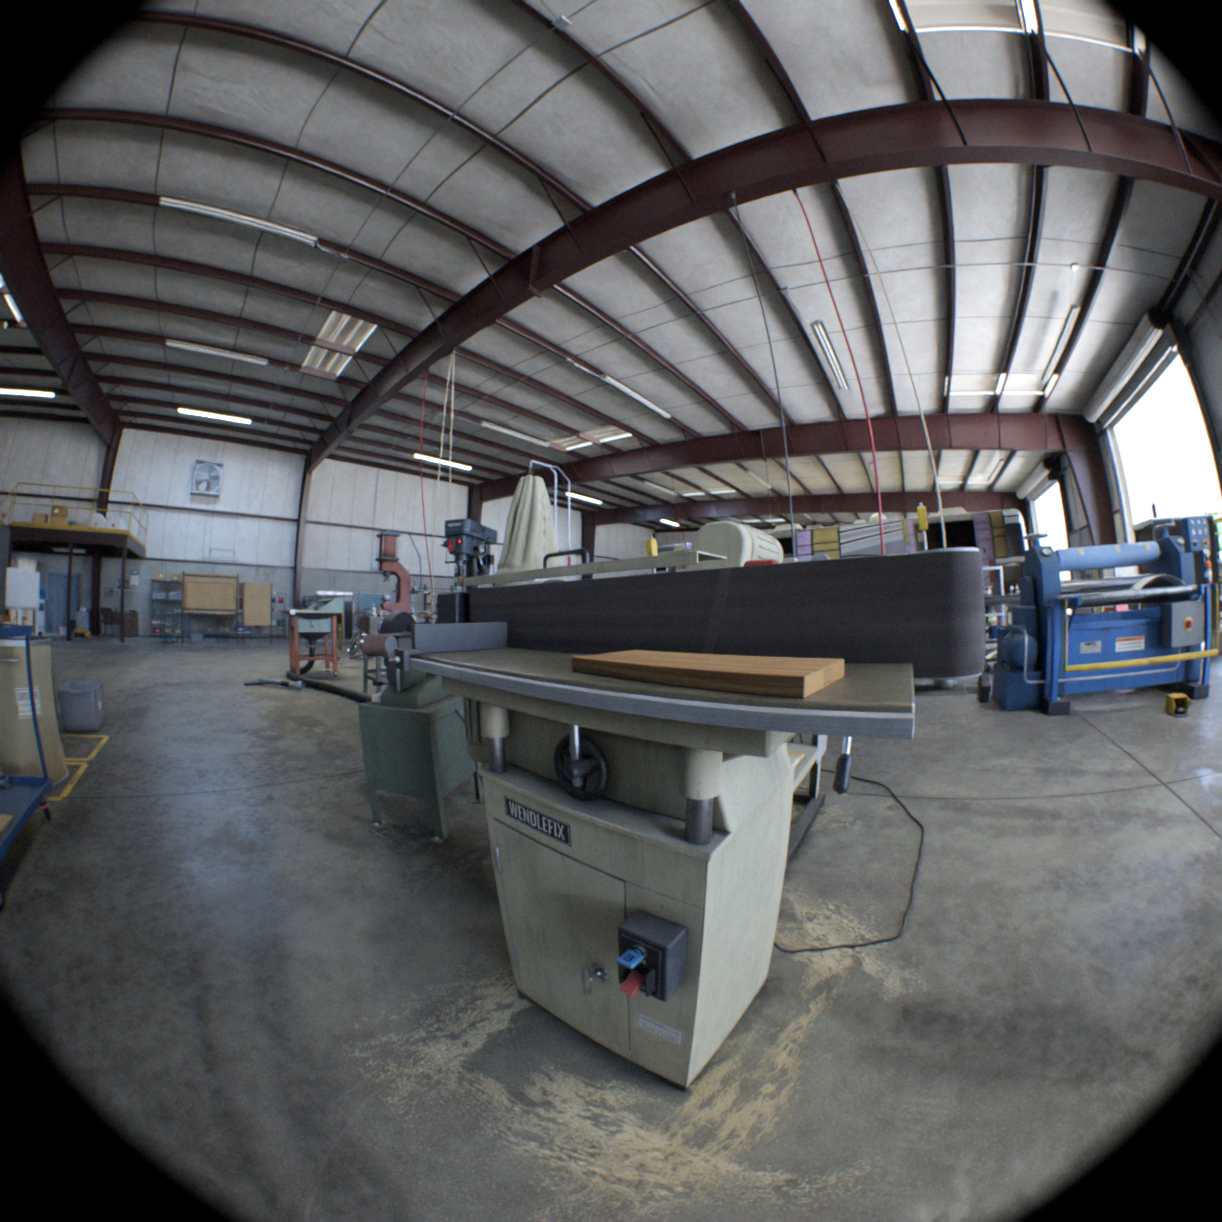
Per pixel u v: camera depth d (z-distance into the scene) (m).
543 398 9.561
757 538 1.273
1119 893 0.389
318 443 11.300
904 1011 0.450
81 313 2.047
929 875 0.912
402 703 1.452
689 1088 0.388
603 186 3.380
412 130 2.262
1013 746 1.673
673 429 11.285
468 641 0.798
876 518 12.459
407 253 4.221
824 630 0.512
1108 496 4.964
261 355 5.975
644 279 5.142
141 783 1.012
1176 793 0.537
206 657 5.332
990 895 0.703
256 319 4.777
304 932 0.671
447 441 12.676
